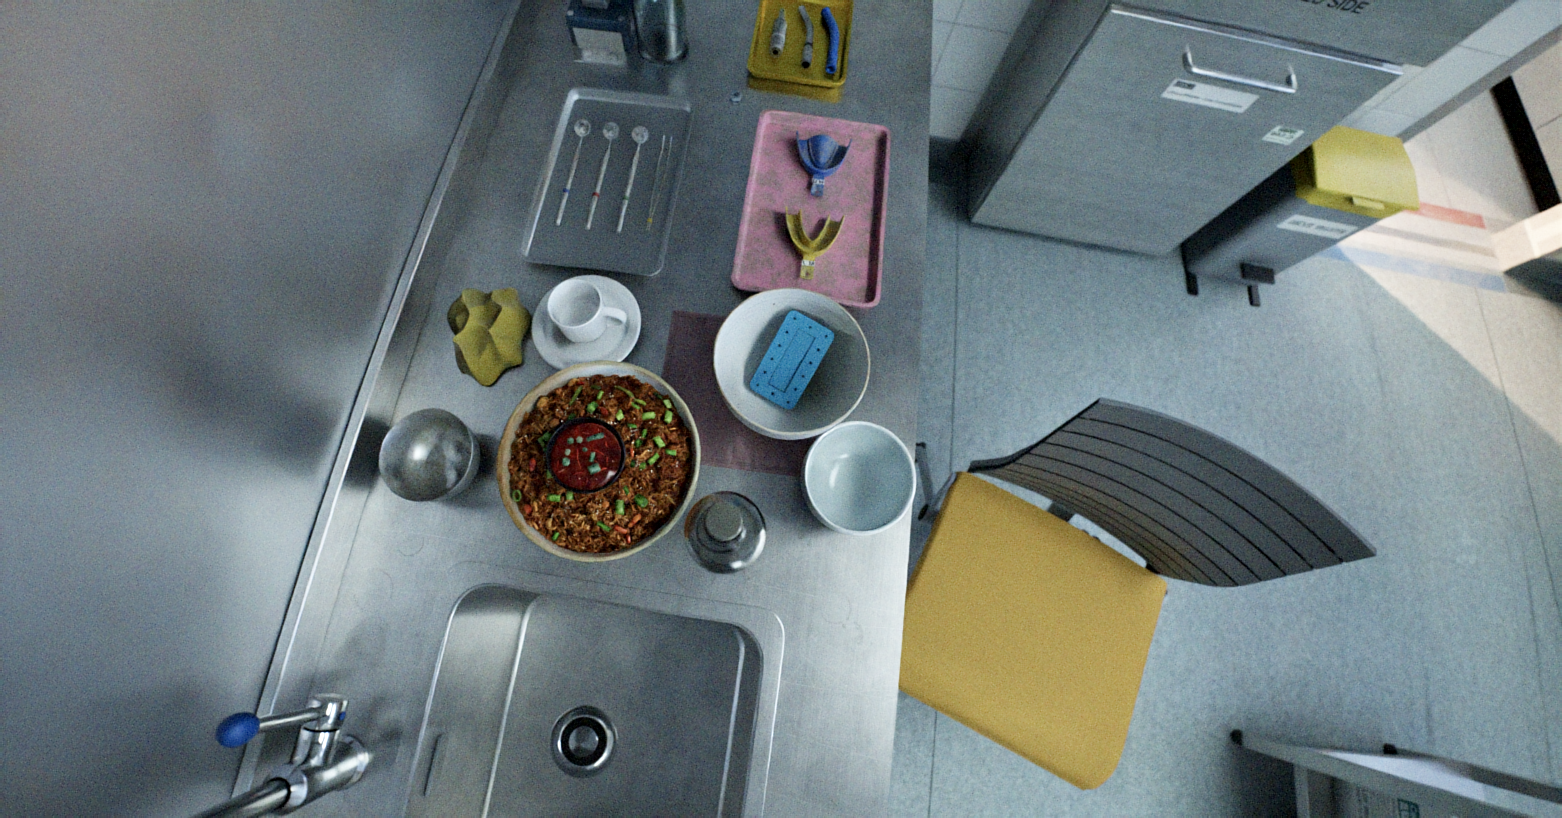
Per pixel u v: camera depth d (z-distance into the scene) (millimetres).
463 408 635
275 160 439
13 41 266
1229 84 1129
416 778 532
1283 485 731
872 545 611
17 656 305
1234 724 1391
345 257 537
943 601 1021
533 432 576
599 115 758
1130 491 886
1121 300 1742
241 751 480
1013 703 968
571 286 620
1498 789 1360
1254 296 1758
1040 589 1039
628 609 768
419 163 627
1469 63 1224
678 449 576
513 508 554
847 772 545
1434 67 1251
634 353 663
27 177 282
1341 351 1729
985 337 1682
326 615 556
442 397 638
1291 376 1694
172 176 360
